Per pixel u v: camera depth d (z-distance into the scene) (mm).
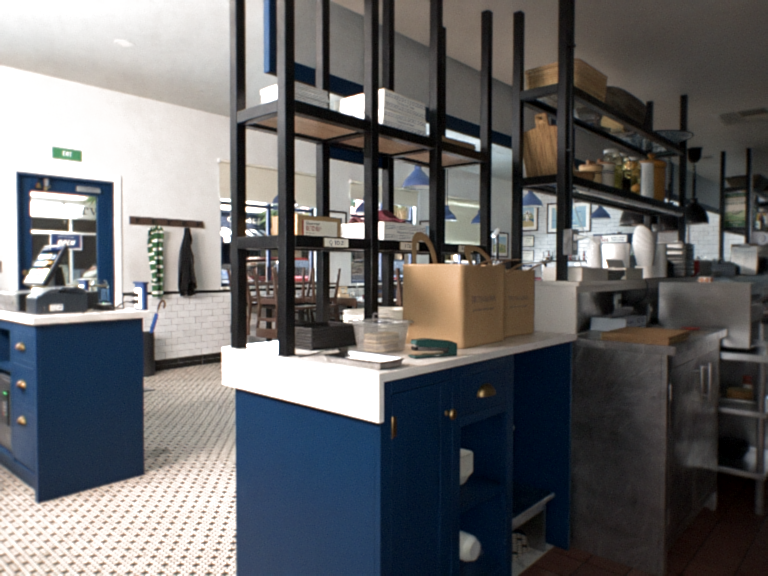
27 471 2994
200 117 6952
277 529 1827
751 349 2954
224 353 1971
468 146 2599
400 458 1585
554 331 2497
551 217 11979
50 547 2445
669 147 3637
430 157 2348
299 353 1844
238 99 1928
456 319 1949
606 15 2658
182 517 2741
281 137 1765
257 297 6741
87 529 2613
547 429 2477
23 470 3037
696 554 2399
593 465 2389
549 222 12011
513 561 2337
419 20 2717
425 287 2029
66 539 2517
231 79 1938
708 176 7291
